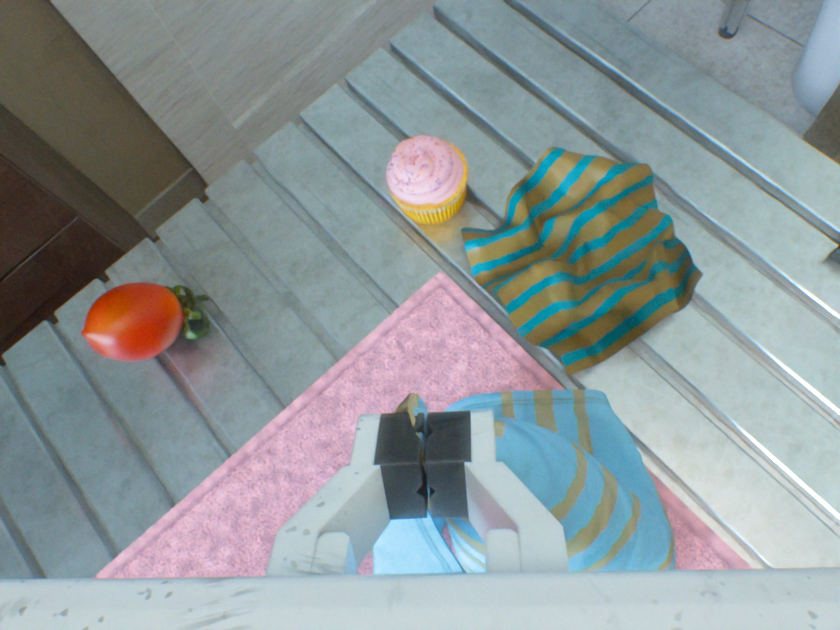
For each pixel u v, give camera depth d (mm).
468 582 98
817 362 425
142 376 494
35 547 461
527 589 96
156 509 457
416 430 138
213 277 514
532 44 545
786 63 1331
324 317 488
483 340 460
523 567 107
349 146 537
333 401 461
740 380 428
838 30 1106
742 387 427
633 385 437
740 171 491
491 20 560
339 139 541
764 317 440
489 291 476
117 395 492
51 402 498
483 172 510
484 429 136
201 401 481
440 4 574
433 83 558
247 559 433
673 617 90
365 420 141
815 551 388
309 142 545
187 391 497
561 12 552
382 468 131
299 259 508
